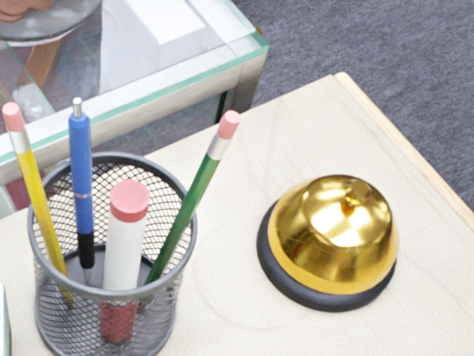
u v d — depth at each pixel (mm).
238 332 462
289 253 456
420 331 469
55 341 449
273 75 1798
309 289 464
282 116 541
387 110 1769
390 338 466
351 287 454
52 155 489
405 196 516
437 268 491
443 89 1810
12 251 478
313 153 528
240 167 519
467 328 472
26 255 478
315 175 519
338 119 543
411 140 1732
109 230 352
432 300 480
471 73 1839
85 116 356
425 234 502
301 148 529
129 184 337
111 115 488
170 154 520
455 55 1863
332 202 446
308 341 462
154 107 506
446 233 504
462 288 485
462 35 1896
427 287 484
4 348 387
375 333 467
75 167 379
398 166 527
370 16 1908
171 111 520
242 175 516
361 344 463
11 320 457
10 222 488
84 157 373
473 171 1702
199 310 467
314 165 523
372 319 471
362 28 1887
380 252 447
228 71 517
